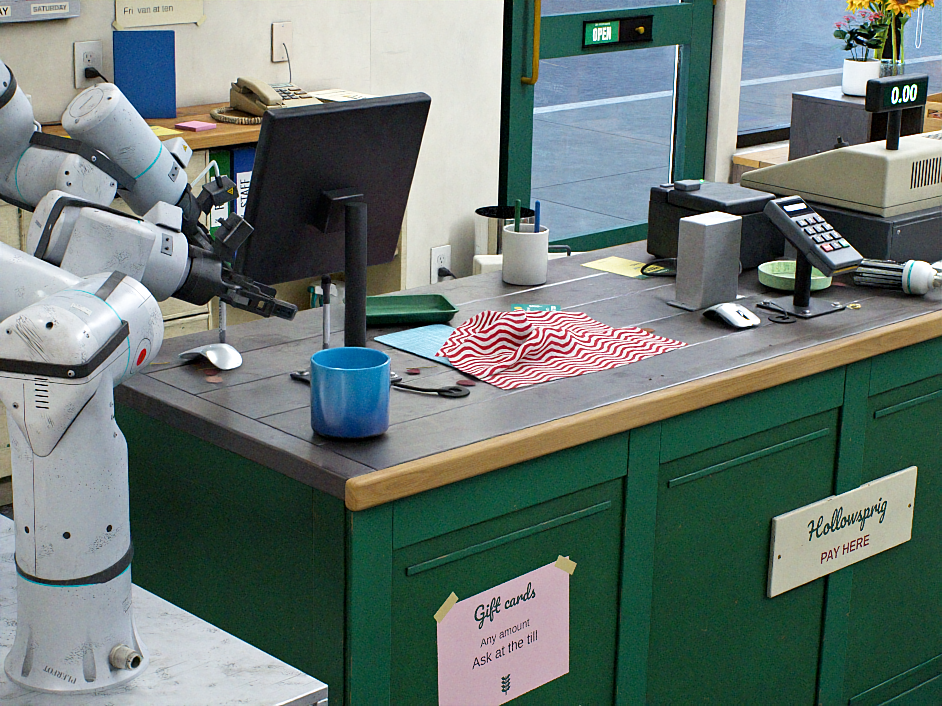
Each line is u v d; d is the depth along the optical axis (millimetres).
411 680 2633
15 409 2006
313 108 2695
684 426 2914
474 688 2723
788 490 3153
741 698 3195
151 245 2420
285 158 2698
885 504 3347
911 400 3343
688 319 3239
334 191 2792
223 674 2138
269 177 2696
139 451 2833
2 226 4594
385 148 2824
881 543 3367
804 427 3144
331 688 2582
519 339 3015
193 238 2907
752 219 3542
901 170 3538
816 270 3506
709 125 6974
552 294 3377
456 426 2670
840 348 3121
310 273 2856
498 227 5995
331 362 2653
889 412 3302
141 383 2824
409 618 2603
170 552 2828
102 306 2049
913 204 3590
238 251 2756
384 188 2868
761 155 7028
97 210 2398
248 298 2565
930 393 3385
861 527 3311
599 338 3077
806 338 3144
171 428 2758
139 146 2793
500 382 2866
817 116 6781
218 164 5069
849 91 6790
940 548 3532
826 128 6762
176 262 2524
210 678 2128
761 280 3451
